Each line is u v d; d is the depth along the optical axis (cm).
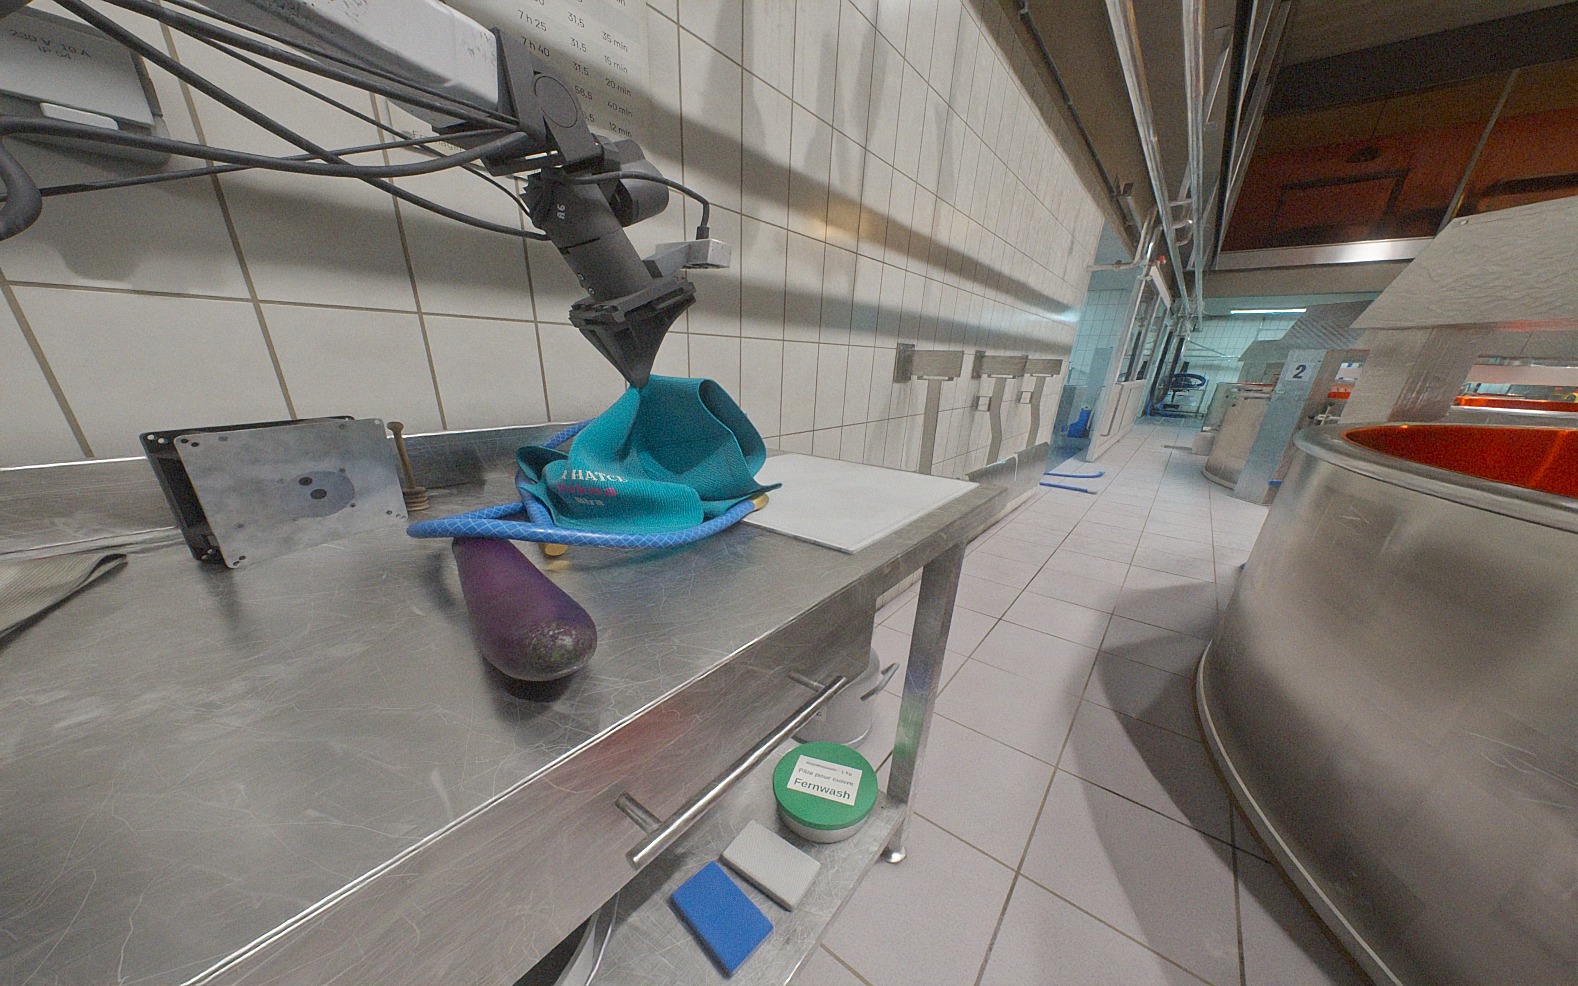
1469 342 154.6
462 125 33.0
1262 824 93.9
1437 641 69.0
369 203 47.8
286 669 24.1
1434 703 68.4
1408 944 68.6
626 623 29.2
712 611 30.9
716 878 67.2
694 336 81.9
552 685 23.6
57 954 12.7
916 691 74.0
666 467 53.4
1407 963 68.5
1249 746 101.9
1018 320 212.2
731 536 43.8
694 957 59.8
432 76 27.5
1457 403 330.1
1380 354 163.3
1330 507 92.9
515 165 35.8
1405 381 157.3
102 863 15.0
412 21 26.3
